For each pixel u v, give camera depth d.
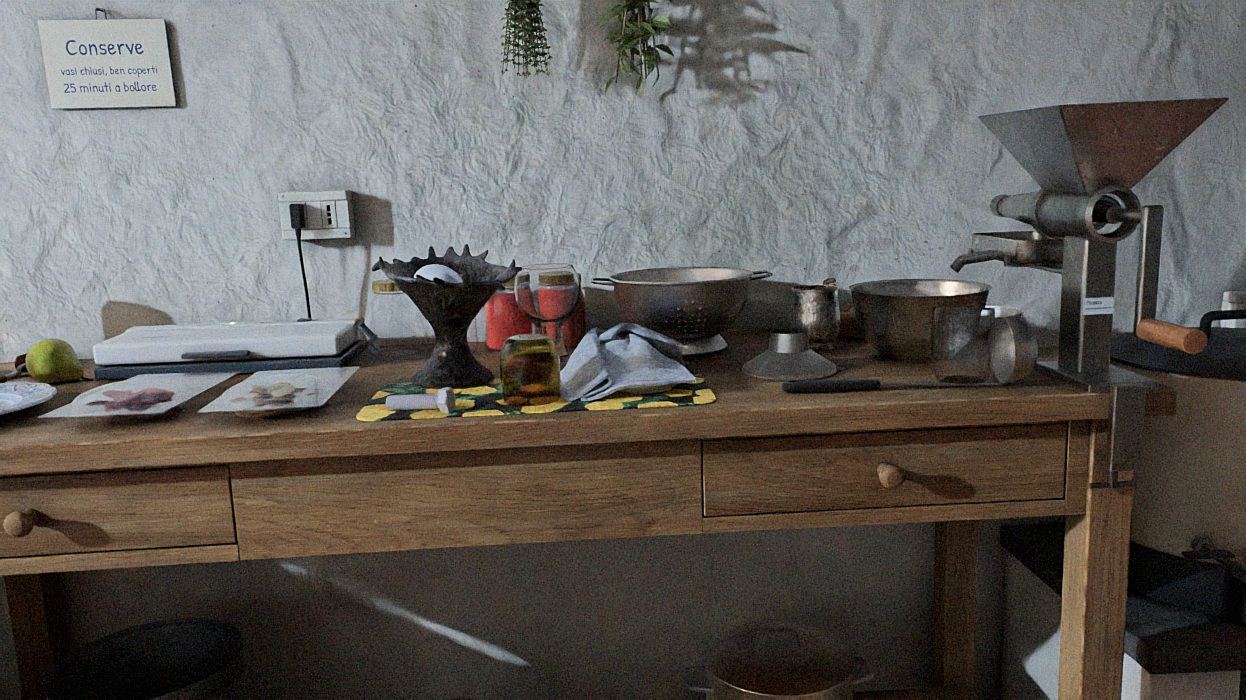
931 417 1.226
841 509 1.286
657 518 1.268
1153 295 1.170
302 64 1.673
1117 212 1.217
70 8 1.638
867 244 1.789
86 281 1.721
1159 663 1.420
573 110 1.713
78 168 1.686
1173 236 1.821
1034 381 1.307
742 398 1.268
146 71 1.653
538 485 1.250
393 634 1.876
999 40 1.735
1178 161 1.795
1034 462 1.284
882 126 1.749
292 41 1.665
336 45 1.670
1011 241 1.403
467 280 1.266
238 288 1.738
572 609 1.889
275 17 1.657
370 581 1.854
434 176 1.720
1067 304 1.319
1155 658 1.418
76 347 1.740
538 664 1.907
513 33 1.623
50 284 1.718
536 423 1.198
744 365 1.429
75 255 1.711
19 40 1.643
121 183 1.694
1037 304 1.830
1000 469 1.283
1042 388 1.266
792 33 1.709
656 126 1.727
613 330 1.426
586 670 1.915
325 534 1.246
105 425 1.249
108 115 1.673
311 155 1.702
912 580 1.922
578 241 1.756
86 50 1.642
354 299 1.752
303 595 1.850
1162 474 1.528
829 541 1.896
